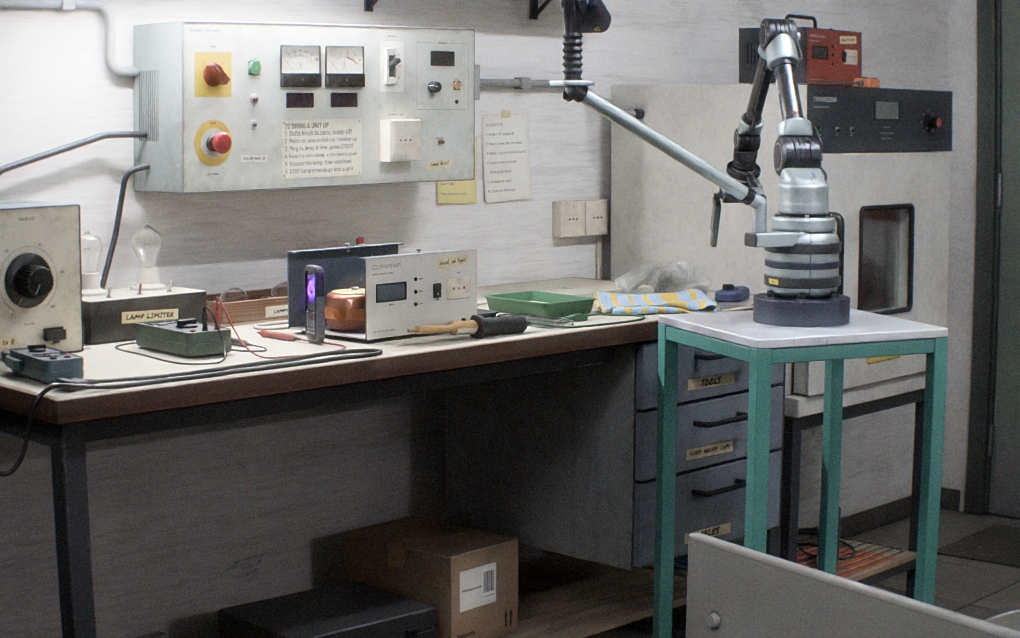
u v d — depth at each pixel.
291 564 3.551
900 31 5.036
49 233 2.746
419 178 3.486
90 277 2.974
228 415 2.602
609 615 3.565
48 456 3.113
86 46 3.096
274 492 3.505
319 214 3.529
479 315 2.987
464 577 3.316
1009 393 5.193
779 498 3.583
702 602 1.727
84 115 3.108
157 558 3.307
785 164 3.007
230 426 3.412
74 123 3.094
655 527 3.182
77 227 2.784
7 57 2.978
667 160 3.954
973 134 5.211
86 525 2.426
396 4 3.626
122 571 3.250
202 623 3.397
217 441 3.392
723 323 3.010
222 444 3.401
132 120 3.185
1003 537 4.973
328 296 2.997
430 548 3.349
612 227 4.094
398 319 2.957
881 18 4.956
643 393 3.235
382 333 2.932
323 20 3.490
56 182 3.079
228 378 2.542
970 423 5.288
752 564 1.656
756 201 2.930
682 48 4.308
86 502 2.424
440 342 2.935
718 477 3.423
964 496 5.340
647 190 4.006
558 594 3.727
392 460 3.729
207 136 3.107
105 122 3.143
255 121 3.179
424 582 3.339
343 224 3.577
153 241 3.245
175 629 3.349
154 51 3.114
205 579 3.395
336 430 3.610
